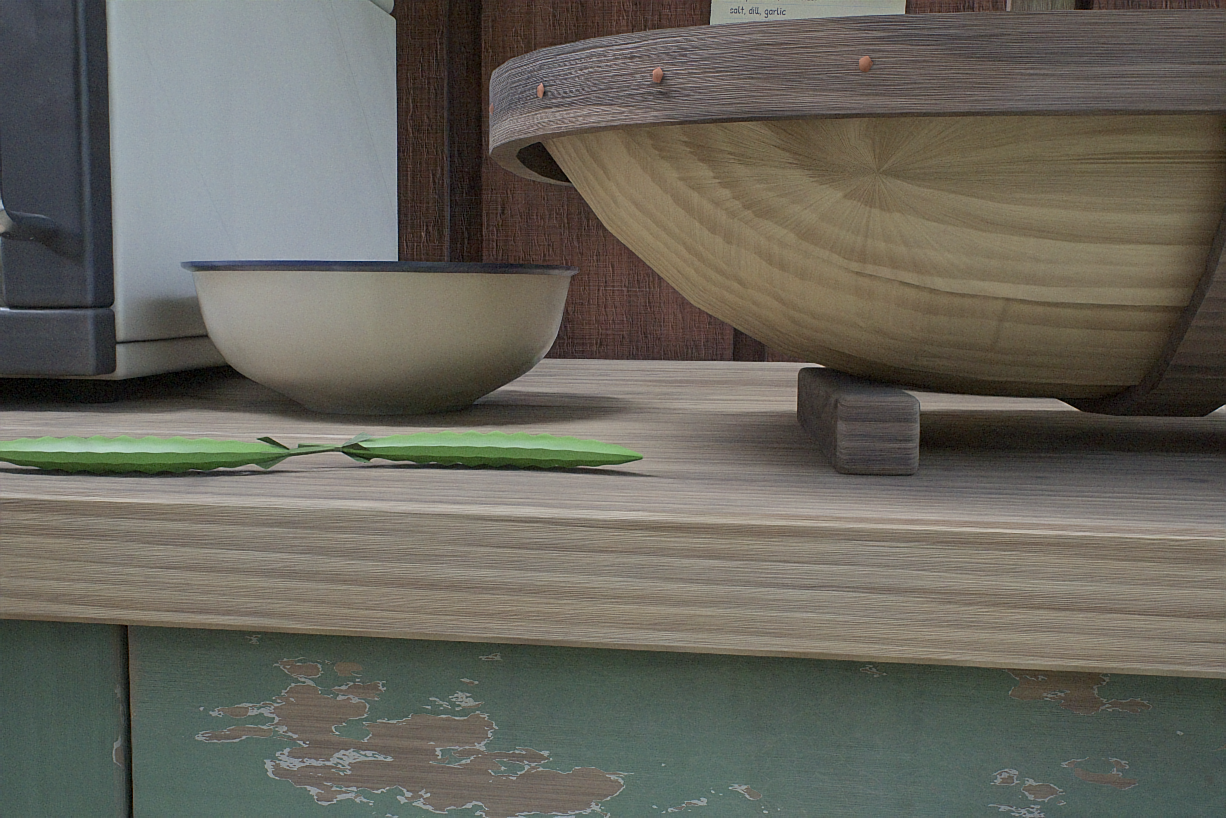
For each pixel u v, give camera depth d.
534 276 0.486
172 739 0.345
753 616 0.283
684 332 0.920
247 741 0.342
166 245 0.548
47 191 0.487
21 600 0.309
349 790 0.339
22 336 0.494
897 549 0.277
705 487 0.321
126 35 0.511
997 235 0.308
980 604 0.276
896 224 0.310
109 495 0.304
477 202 0.944
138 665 0.344
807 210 0.314
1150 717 0.307
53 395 0.577
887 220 0.310
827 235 0.317
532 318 0.492
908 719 0.316
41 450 0.330
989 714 0.313
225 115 0.603
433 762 0.335
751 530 0.282
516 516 0.289
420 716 0.334
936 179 0.300
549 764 0.330
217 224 0.597
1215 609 0.269
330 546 0.296
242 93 0.621
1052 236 0.306
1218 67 0.268
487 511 0.291
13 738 0.357
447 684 0.332
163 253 0.545
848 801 0.320
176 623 0.304
